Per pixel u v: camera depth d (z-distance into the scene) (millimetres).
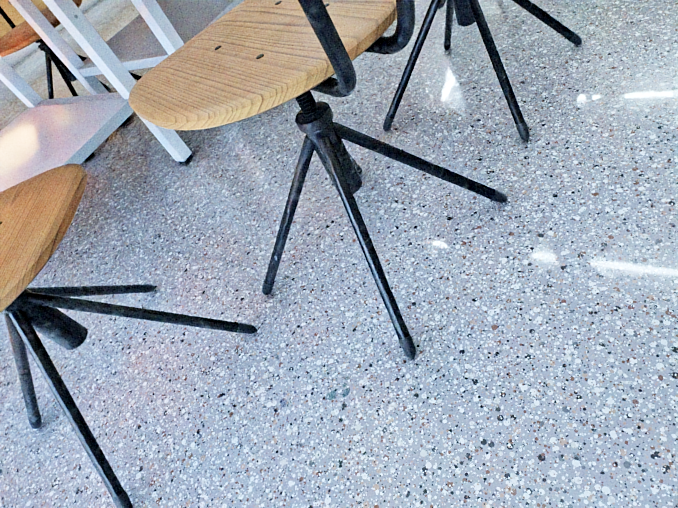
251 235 1205
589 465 631
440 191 1062
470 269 900
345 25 562
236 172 1426
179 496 816
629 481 604
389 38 552
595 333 739
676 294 732
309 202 1206
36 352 776
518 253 884
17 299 766
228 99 544
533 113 1117
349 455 756
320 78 523
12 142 1524
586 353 725
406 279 939
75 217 1621
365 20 551
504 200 957
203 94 580
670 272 758
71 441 984
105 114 1372
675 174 871
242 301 1065
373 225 1069
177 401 950
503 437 692
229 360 970
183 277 1196
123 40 1835
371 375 833
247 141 1523
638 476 604
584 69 1154
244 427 857
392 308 798
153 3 1391
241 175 1405
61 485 921
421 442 729
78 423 793
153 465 875
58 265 1458
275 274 997
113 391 1032
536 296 816
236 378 934
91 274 1358
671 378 662
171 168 1594
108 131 1338
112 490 806
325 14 434
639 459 615
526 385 727
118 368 1072
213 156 1541
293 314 987
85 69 1782
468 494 661
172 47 1468
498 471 666
